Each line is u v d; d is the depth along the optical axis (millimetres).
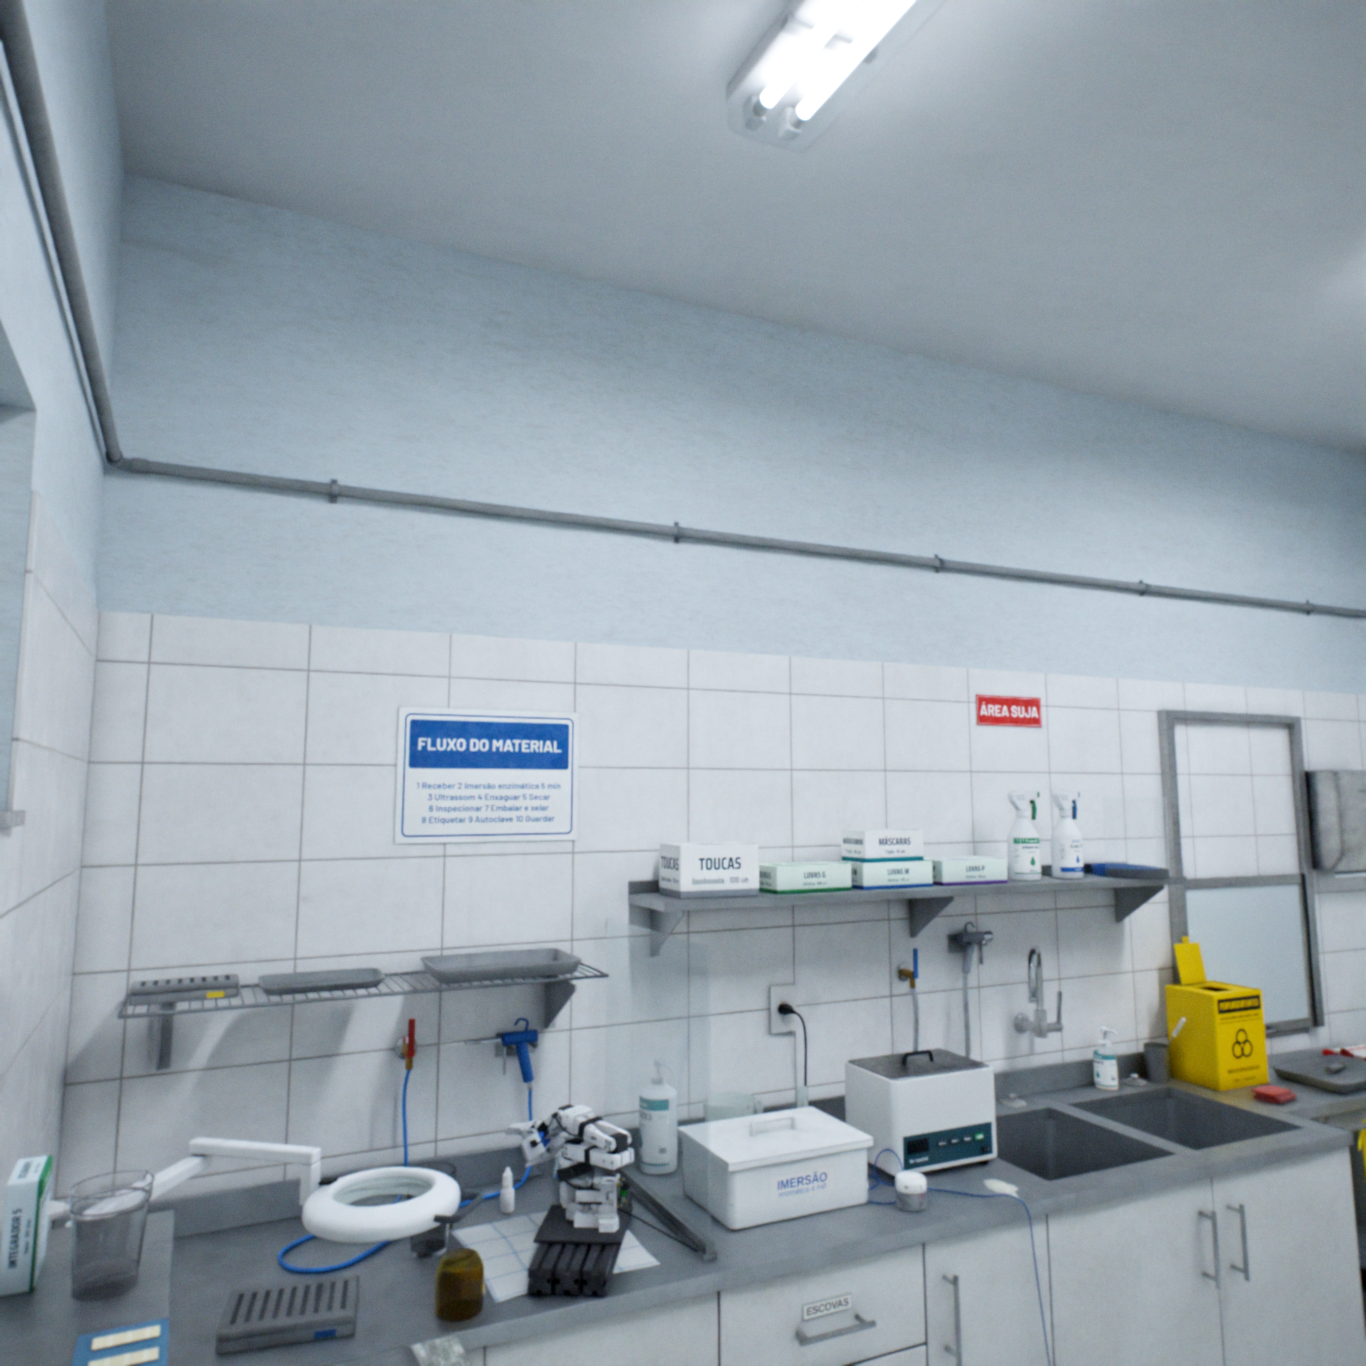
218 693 2118
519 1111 2289
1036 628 3131
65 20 1321
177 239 2190
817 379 2878
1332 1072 3109
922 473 3005
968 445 3094
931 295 2687
